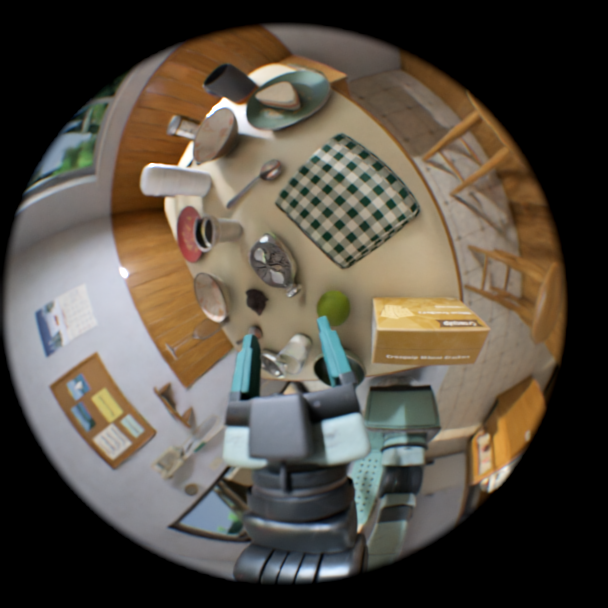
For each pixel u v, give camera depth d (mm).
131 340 582
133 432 370
